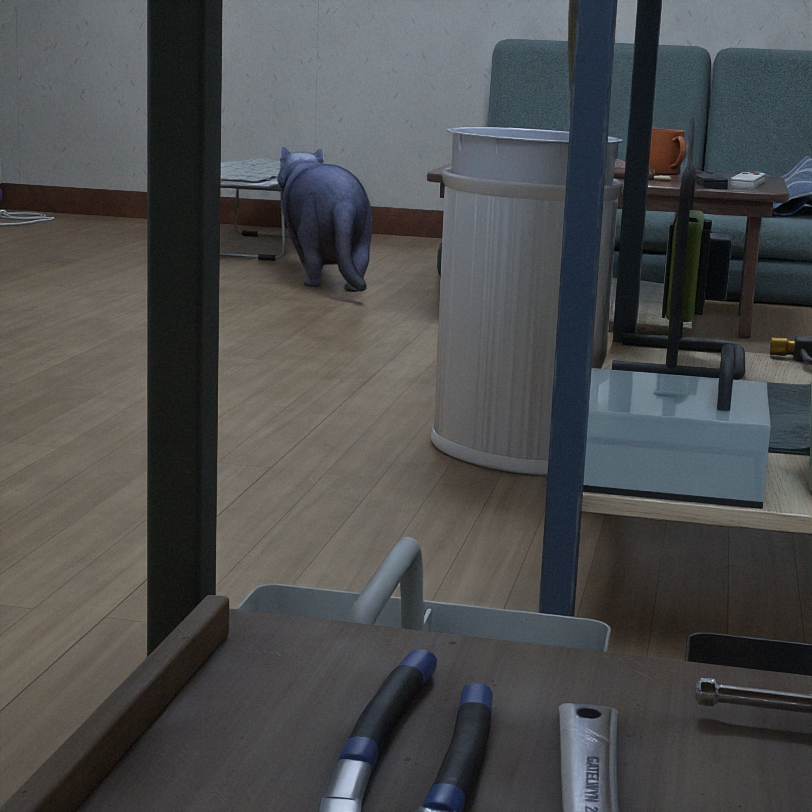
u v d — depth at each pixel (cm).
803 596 164.9
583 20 124.1
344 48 441.5
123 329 294.3
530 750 63.9
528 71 415.9
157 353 73.0
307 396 246.2
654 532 184.5
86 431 219.6
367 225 345.1
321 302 332.7
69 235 421.1
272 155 452.8
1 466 200.7
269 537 176.9
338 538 177.5
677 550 178.2
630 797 60.3
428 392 252.4
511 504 193.3
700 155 410.2
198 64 69.5
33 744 124.0
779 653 122.8
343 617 129.8
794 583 168.8
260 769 61.3
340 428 227.1
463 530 182.3
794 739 65.9
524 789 60.5
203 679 69.5
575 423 131.6
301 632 75.4
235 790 59.5
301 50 444.2
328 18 440.5
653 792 60.7
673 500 134.9
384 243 431.3
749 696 67.0
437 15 434.0
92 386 247.0
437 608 128.0
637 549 178.0
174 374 73.0
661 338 202.6
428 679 70.5
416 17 435.3
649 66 197.2
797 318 337.0
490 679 70.8
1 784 117.3
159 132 70.5
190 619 71.2
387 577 106.1
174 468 74.1
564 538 134.1
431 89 439.0
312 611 130.3
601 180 126.7
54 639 145.2
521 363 203.8
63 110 463.0
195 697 67.6
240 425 226.4
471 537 179.8
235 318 310.2
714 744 65.1
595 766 60.7
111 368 260.5
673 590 165.1
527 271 200.9
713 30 419.7
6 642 144.0
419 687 68.3
